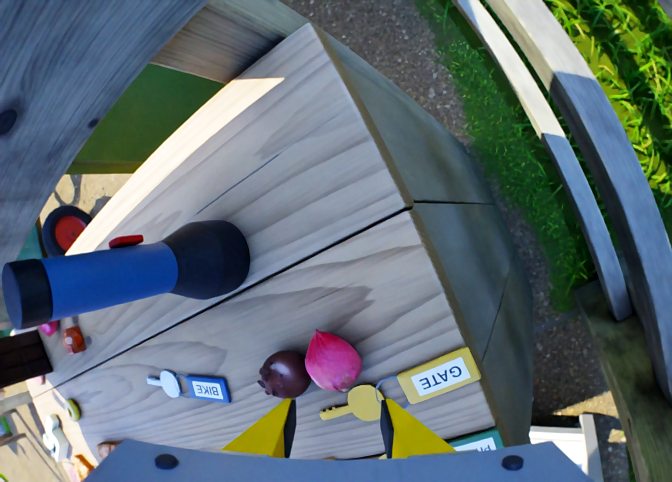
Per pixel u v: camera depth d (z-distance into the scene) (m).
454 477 0.085
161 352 0.328
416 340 0.219
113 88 0.186
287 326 0.259
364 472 0.091
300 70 0.232
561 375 0.981
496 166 1.013
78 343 0.398
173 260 0.219
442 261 0.278
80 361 0.421
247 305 0.272
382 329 0.228
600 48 0.786
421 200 0.304
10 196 0.217
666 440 0.240
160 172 0.301
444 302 0.210
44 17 0.111
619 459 0.887
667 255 0.269
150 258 0.206
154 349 0.333
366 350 0.234
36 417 3.214
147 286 0.203
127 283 0.190
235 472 0.089
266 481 0.086
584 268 0.904
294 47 0.232
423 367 0.215
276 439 0.134
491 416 0.203
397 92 0.500
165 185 0.299
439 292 0.210
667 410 0.278
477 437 0.203
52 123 0.181
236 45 0.230
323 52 0.223
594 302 0.753
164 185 0.300
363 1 1.113
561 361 0.979
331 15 1.171
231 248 0.250
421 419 0.223
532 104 0.602
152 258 0.207
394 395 0.229
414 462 0.094
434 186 0.367
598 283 0.865
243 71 0.253
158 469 0.085
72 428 0.486
